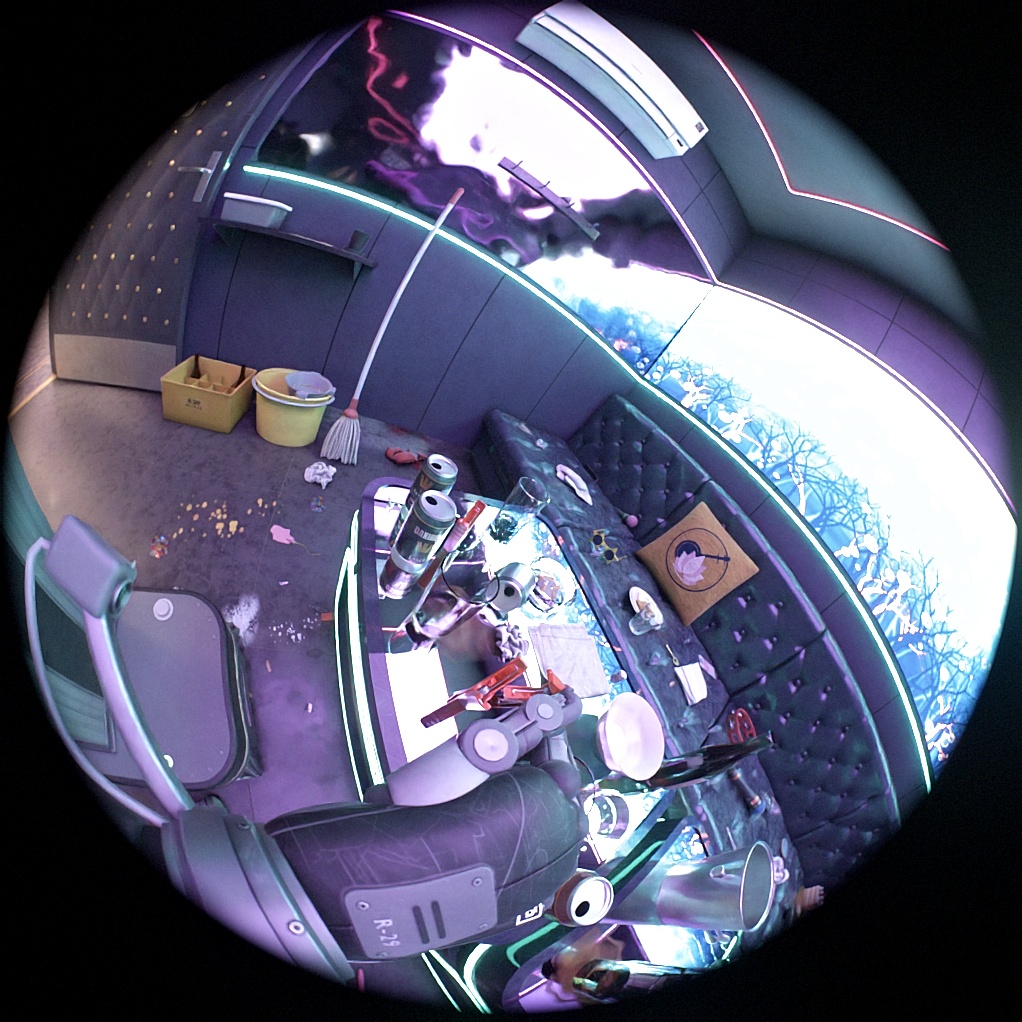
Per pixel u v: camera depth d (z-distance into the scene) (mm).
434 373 1354
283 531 791
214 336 740
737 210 849
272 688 473
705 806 369
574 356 1514
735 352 1202
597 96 372
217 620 345
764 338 1046
